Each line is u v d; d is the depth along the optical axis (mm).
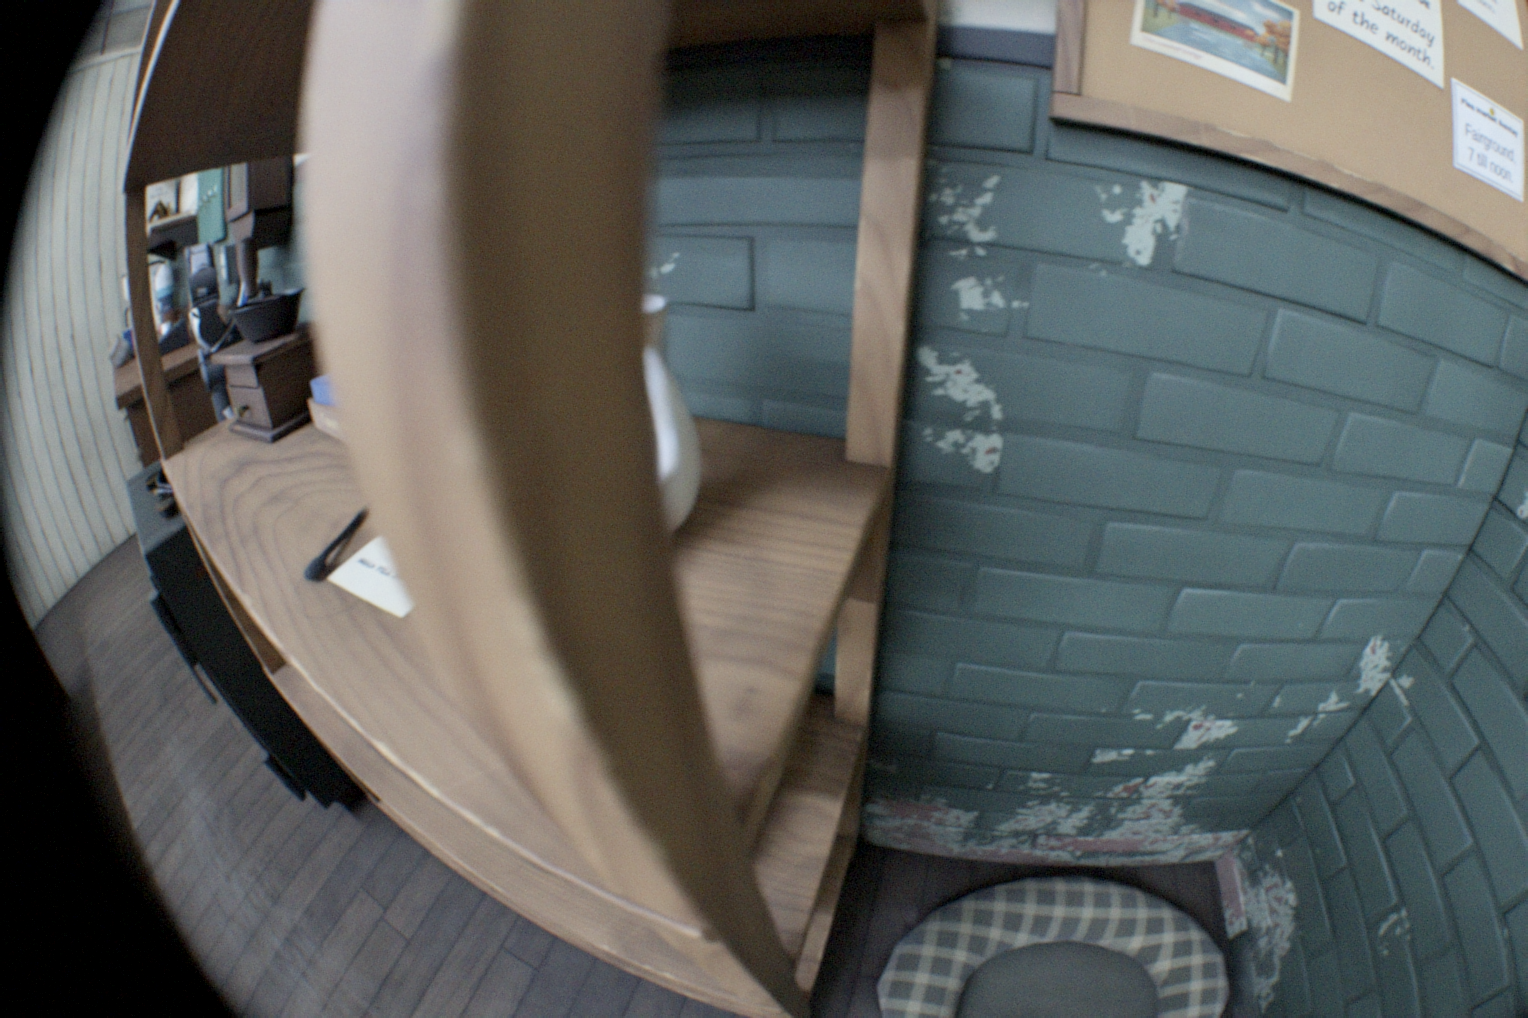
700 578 291
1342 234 336
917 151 343
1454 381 347
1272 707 538
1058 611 525
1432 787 322
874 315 394
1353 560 440
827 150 397
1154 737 585
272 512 245
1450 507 391
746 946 155
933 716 622
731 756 188
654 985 486
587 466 66
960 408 461
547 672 60
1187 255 373
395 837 545
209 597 335
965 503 496
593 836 91
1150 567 486
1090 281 399
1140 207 370
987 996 494
